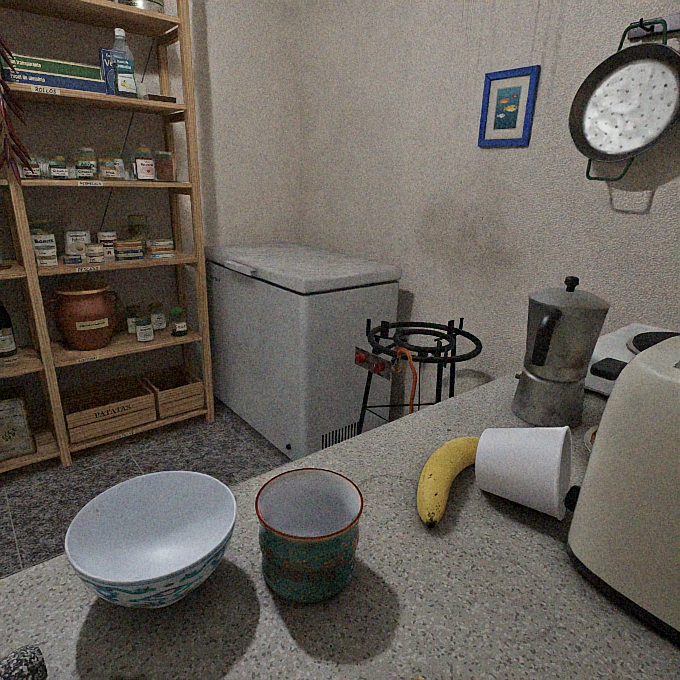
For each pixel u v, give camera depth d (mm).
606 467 359
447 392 2111
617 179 1312
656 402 322
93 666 309
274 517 396
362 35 2111
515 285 1753
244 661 316
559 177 1556
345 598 366
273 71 2409
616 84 1344
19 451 1914
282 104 2490
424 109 1924
